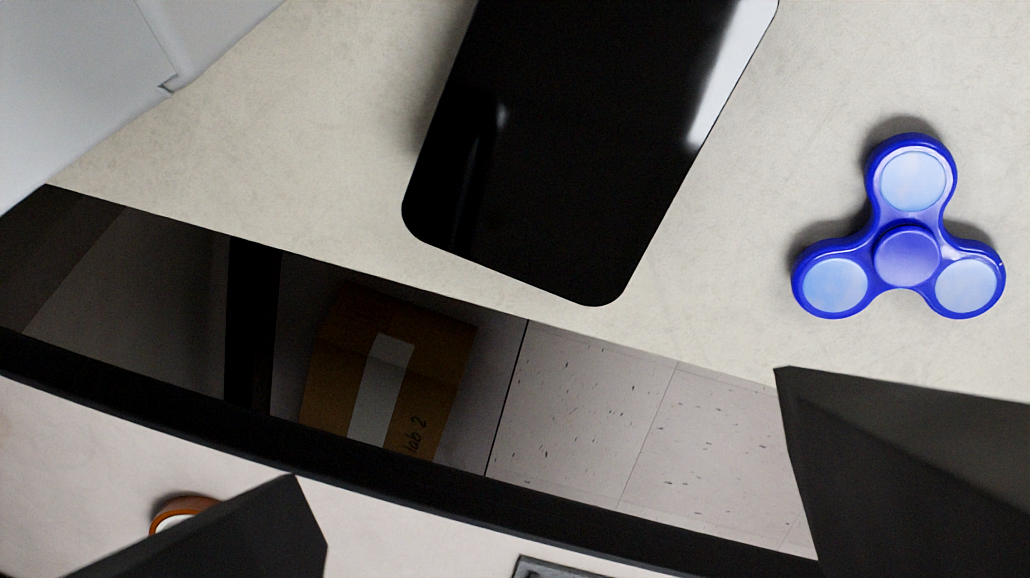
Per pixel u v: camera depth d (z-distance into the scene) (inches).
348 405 45.66
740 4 9.68
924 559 2.21
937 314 13.60
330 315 44.57
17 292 20.05
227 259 50.67
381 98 11.91
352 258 13.42
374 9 11.16
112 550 18.01
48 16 3.69
